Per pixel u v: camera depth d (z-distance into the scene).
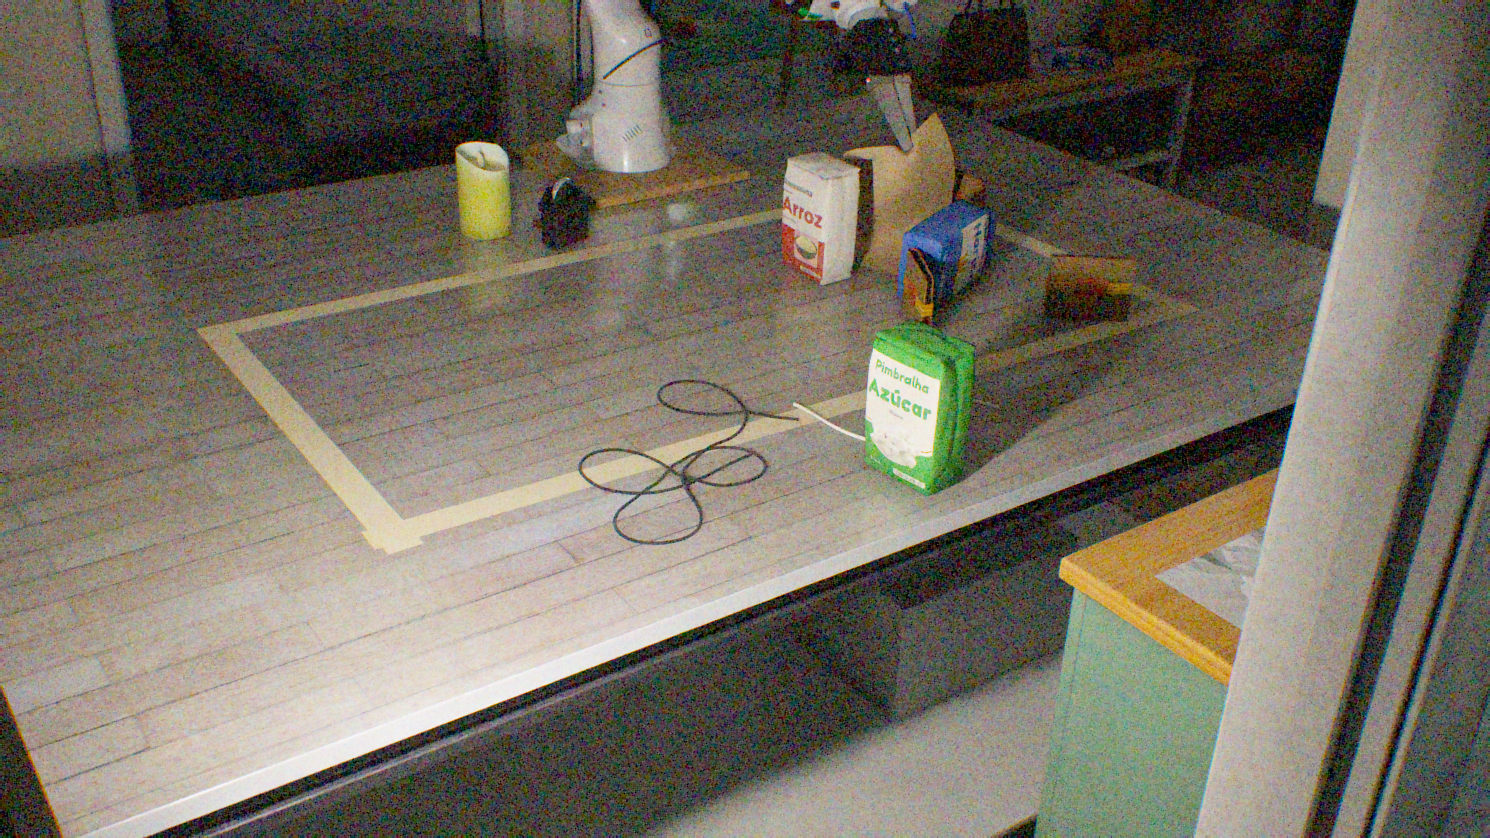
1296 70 5.326
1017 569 2.242
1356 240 0.783
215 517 1.527
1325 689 0.859
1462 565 0.785
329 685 1.297
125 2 6.191
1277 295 2.141
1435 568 0.794
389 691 1.292
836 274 2.118
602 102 2.442
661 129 2.487
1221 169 5.342
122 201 3.364
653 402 1.784
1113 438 1.744
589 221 2.309
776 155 2.627
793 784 2.096
